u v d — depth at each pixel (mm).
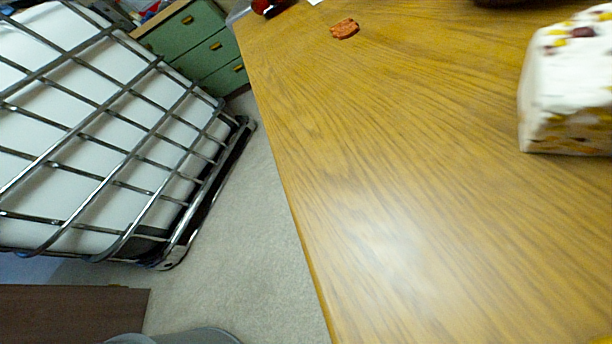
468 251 97
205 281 1016
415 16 248
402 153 143
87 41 940
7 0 781
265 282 887
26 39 829
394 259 107
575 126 81
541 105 79
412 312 92
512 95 135
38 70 818
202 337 754
